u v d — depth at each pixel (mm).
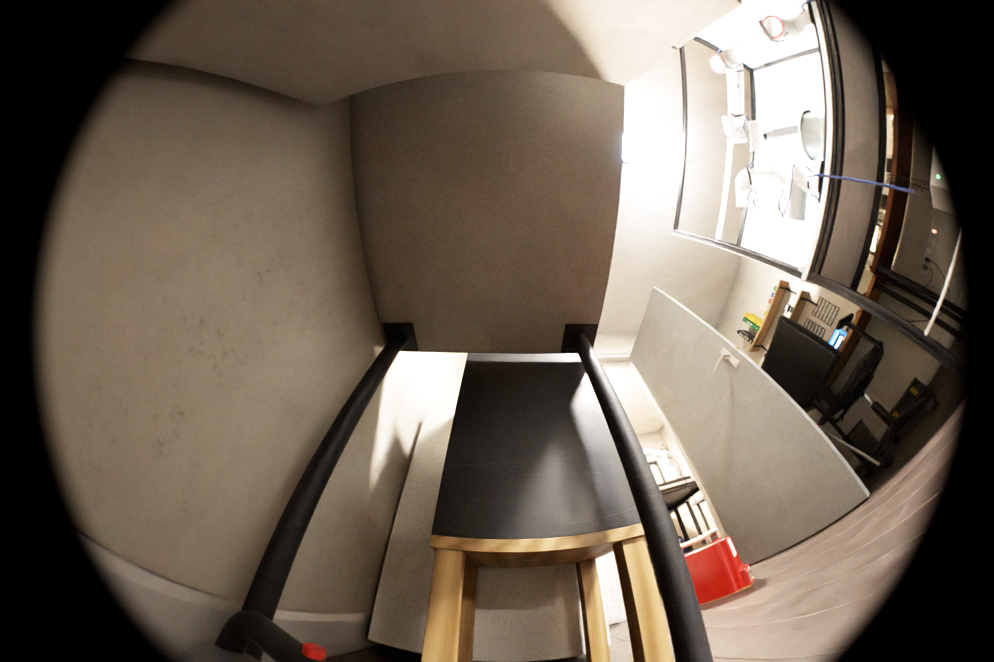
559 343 611
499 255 496
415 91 309
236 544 111
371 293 546
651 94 1241
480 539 260
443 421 854
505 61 188
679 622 87
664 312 1622
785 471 480
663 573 142
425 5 82
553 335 598
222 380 162
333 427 315
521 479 349
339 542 307
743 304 1996
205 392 136
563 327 586
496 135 366
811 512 276
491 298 549
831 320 851
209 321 147
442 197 432
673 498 1698
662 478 2232
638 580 185
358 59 138
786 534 339
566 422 455
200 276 130
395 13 84
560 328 587
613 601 553
